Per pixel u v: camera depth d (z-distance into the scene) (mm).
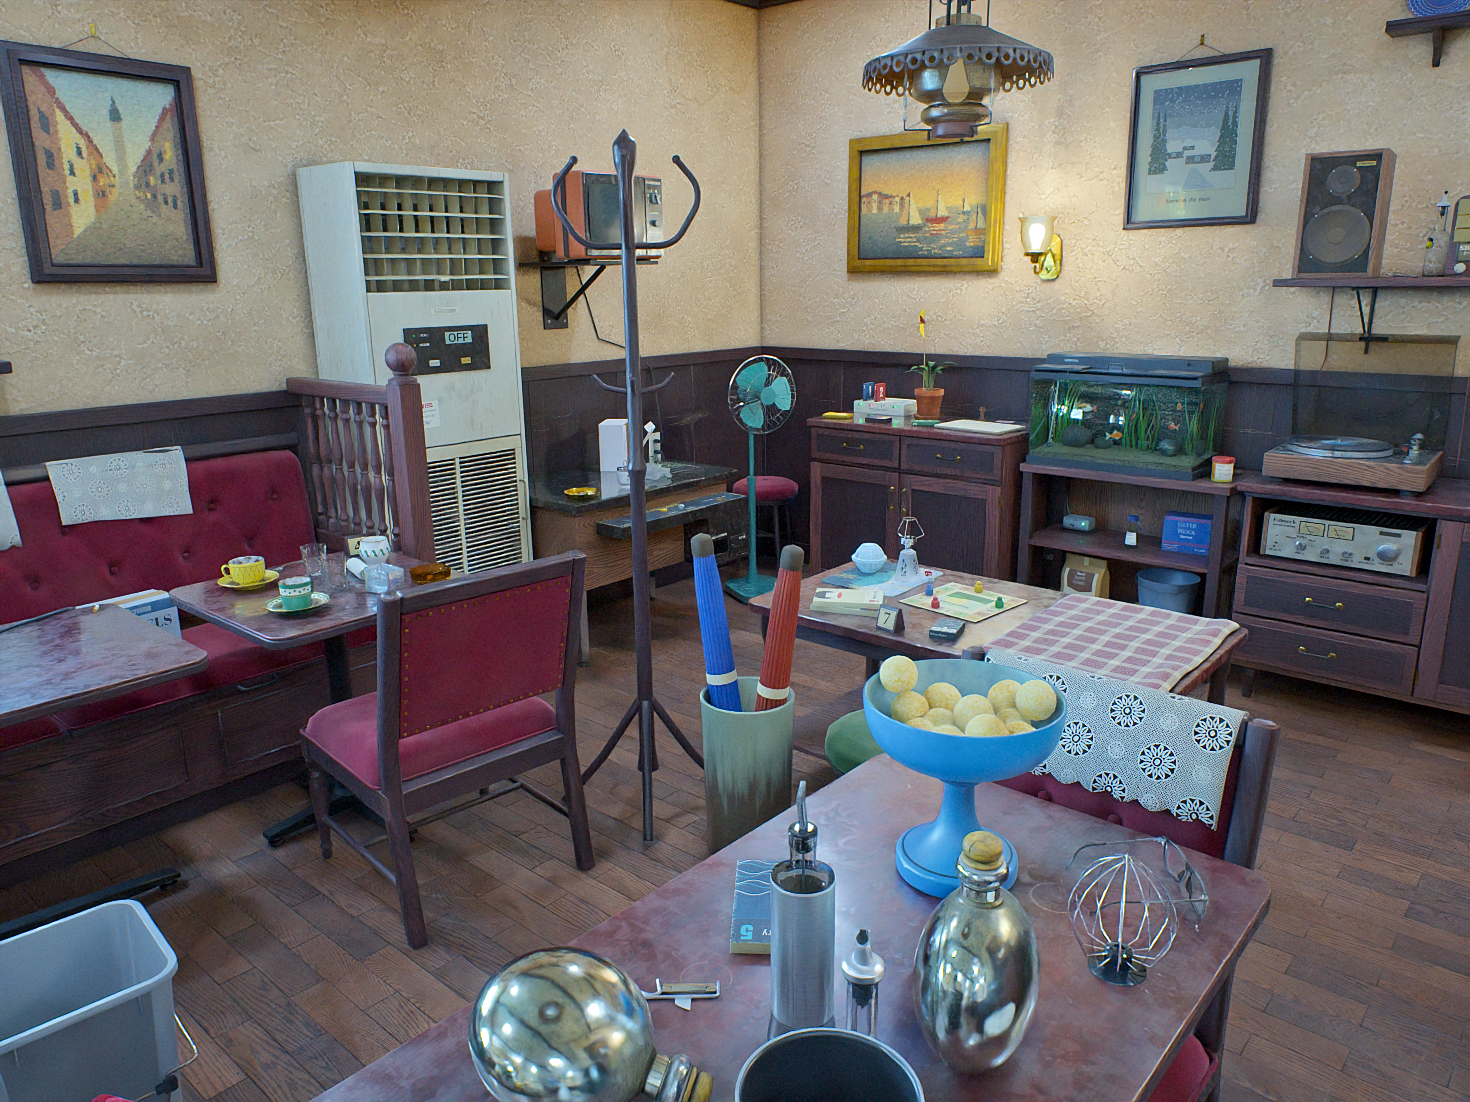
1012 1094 994
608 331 4348
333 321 3285
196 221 3048
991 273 4235
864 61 4421
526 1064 913
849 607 2649
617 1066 936
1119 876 1347
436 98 3593
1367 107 3293
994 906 990
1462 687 3038
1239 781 1416
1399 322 3351
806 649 3997
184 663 2142
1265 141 3498
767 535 5012
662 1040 1070
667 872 2519
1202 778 1425
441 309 3361
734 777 2471
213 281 3116
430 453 3415
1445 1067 1875
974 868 982
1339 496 3127
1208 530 3673
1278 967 2148
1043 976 1159
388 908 2390
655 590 4622
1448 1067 1875
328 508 3347
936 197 4313
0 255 2727
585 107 4077
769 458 5199
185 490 3050
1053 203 4011
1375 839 2622
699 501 4049
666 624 4304
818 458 4476
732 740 2445
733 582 4720
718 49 4572
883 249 4527
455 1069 1034
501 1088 916
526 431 4099
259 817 2802
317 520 3400
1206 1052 1443
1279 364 3605
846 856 1402
